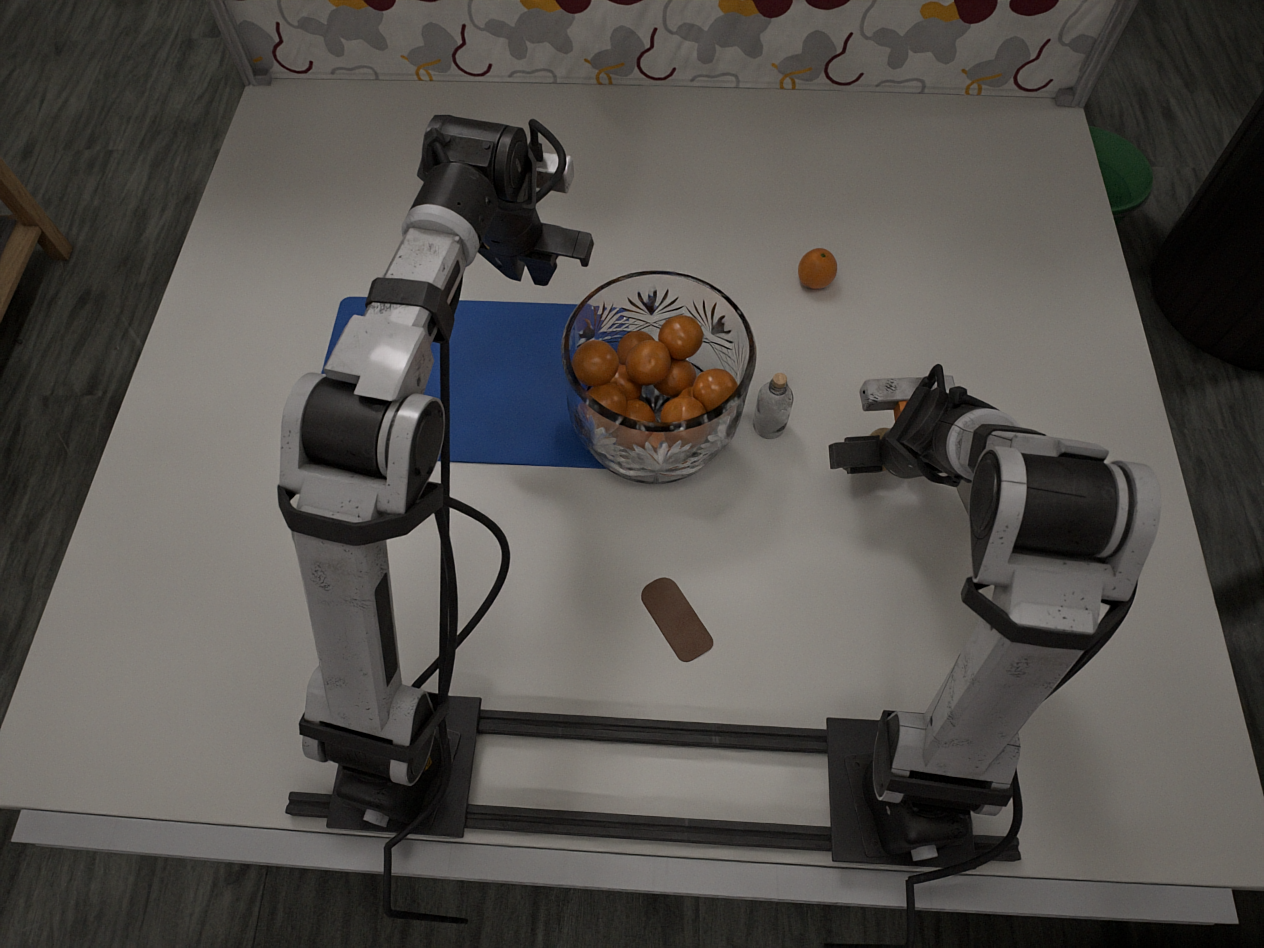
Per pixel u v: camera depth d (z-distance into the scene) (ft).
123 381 6.502
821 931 4.716
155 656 3.057
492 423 3.460
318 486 1.941
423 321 2.022
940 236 3.876
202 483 3.375
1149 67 7.885
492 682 2.992
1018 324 3.644
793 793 2.803
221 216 4.027
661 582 3.142
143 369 3.633
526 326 3.678
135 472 3.404
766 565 3.169
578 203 4.012
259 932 4.768
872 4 3.922
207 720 2.950
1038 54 4.081
